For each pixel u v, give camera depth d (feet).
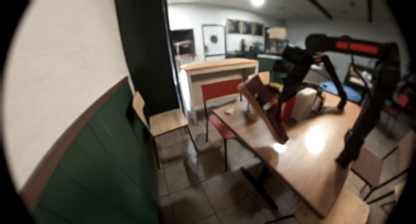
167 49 4.208
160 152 4.623
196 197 2.962
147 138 4.341
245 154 4.239
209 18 12.250
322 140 1.379
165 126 3.752
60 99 0.753
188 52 32.602
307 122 1.812
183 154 4.494
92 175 0.936
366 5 3.551
